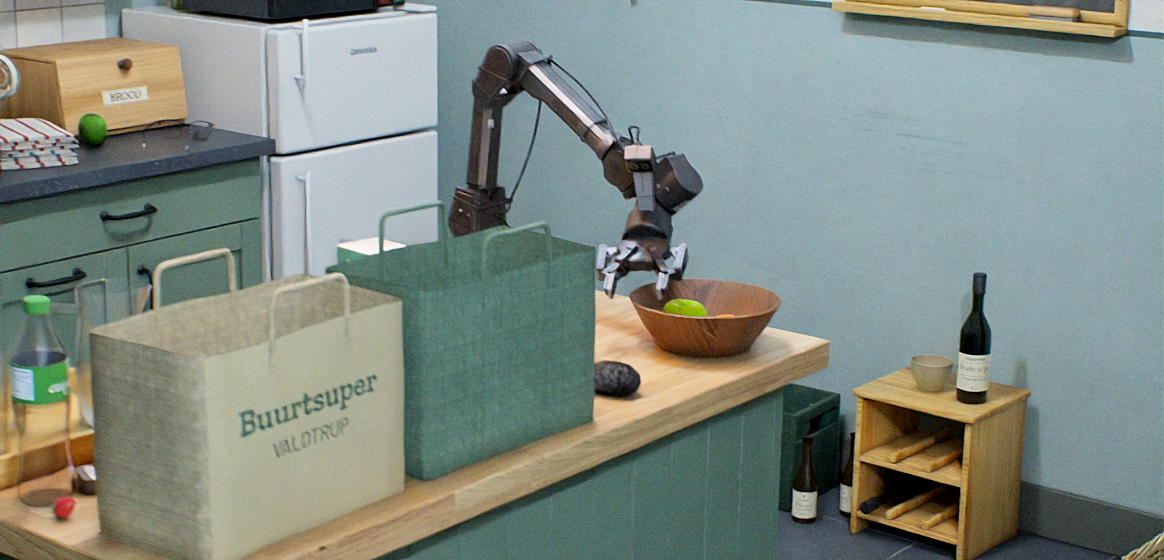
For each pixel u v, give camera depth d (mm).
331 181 4674
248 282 4549
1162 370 4361
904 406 4438
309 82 4561
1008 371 4604
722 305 3051
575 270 2527
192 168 4355
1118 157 4333
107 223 4189
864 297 4817
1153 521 4422
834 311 4880
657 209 2959
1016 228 4522
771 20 4839
